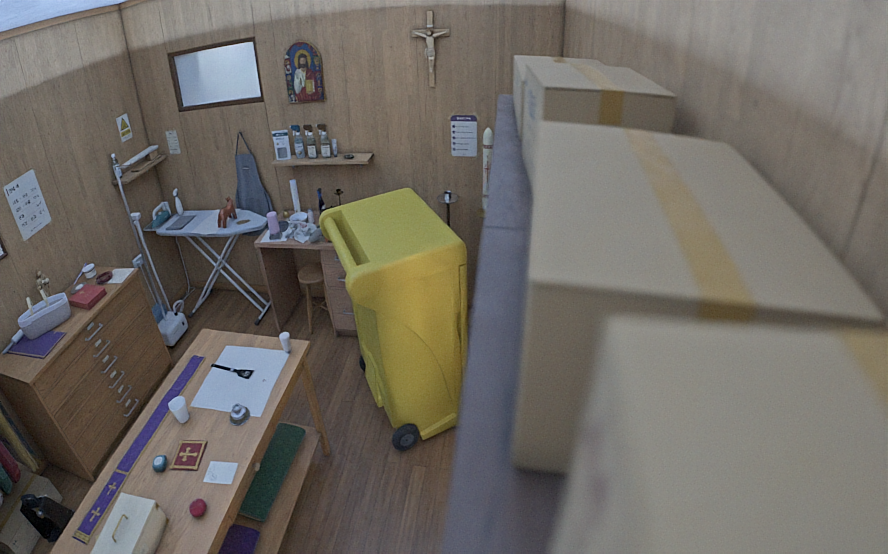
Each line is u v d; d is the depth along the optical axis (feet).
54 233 9.047
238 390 7.151
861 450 0.387
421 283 7.864
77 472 8.516
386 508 8.532
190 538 5.011
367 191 12.246
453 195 11.403
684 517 0.368
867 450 0.386
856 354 0.508
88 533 4.832
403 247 7.710
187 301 14.360
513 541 1.215
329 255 11.338
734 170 1.666
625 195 1.435
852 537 0.314
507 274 2.316
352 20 9.965
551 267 1.093
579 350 1.125
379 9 9.765
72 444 7.946
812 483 0.370
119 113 10.914
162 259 13.484
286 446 8.571
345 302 12.027
